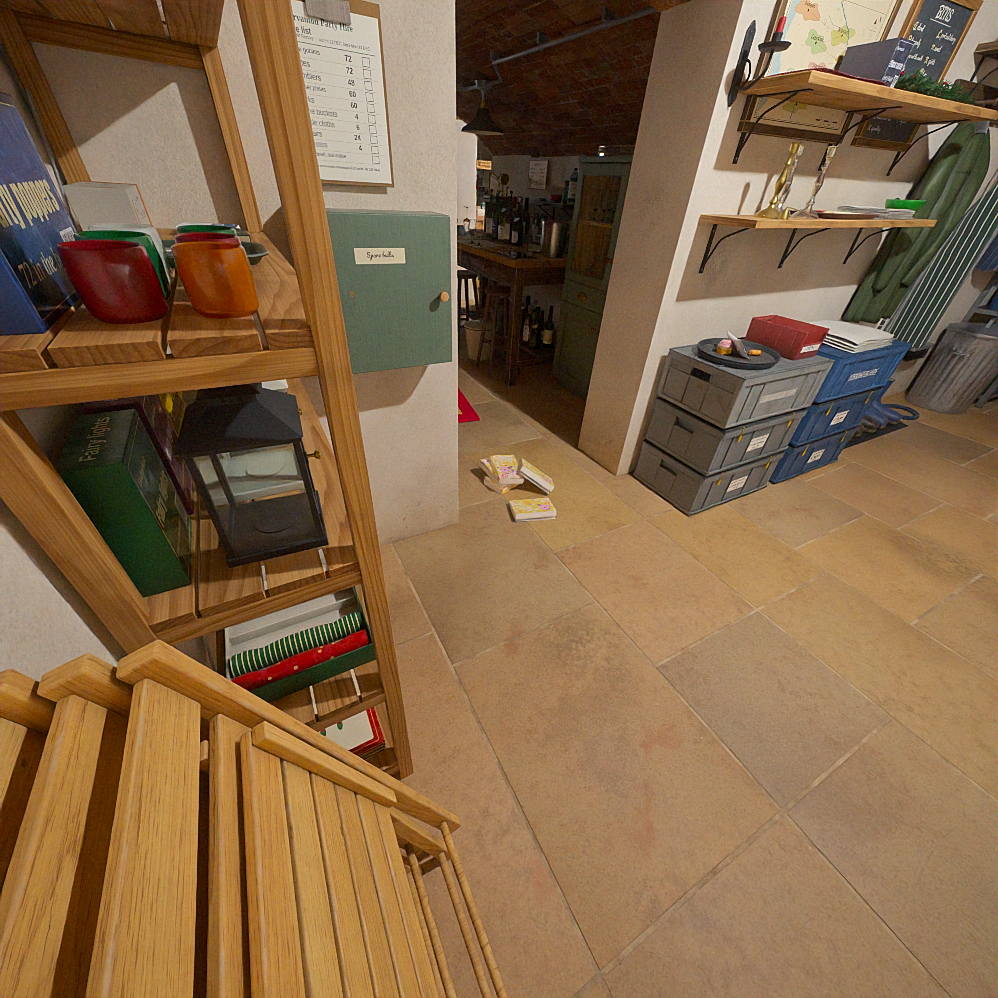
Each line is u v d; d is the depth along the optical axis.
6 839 0.297
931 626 1.633
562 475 2.340
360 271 1.108
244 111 0.955
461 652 1.435
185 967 0.272
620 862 1.016
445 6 1.018
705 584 1.741
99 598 0.496
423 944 0.527
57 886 0.270
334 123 1.019
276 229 1.088
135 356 0.393
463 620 1.539
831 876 1.022
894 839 1.088
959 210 2.249
